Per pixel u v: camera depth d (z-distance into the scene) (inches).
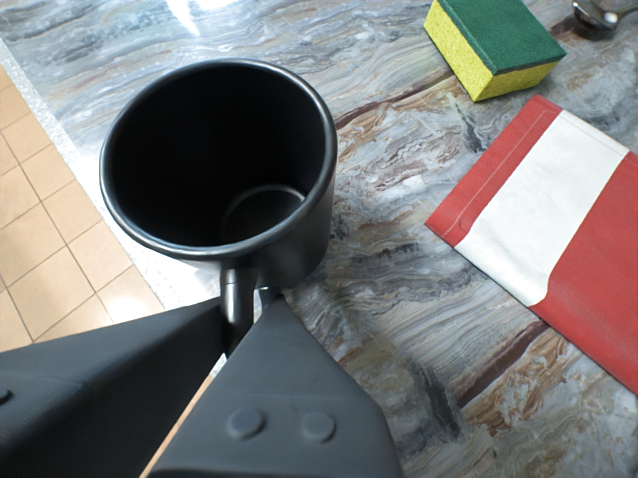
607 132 8.04
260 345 2.13
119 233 7.04
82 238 44.61
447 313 6.32
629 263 6.46
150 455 2.02
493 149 7.42
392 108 8.32
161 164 4.25
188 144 4.63
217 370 5.97
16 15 9.94
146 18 9.77
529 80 8.16
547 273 6.36
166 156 4.31
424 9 9.87
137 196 3.58
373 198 7.31
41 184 48.03
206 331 2.97
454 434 5.53
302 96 3.67
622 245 6.62
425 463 5.37
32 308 40.87
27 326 39.99
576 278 6.35
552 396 5.74
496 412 5.65
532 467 5.32
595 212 6.91
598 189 7.13
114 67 8.96
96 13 9.90
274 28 9.53
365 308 6.37
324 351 2.12
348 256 6.78
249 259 3.09
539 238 6.68
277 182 6.98
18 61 9.11
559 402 5.70
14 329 39.84
